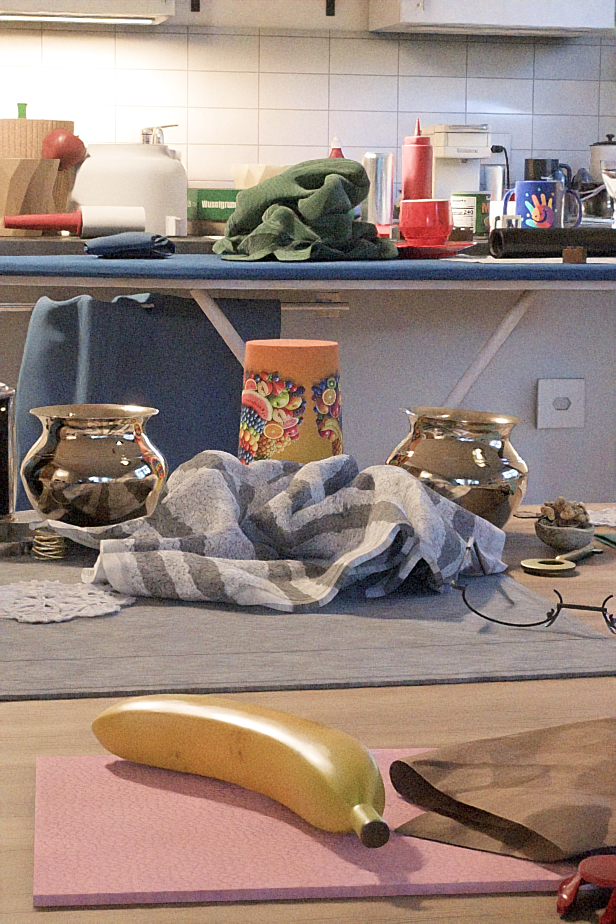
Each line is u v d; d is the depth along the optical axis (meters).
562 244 3.186
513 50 5.882
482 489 1.366
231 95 5.723
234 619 1.123
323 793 0.733
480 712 0.940
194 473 1.254
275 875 0.702
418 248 3.111
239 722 0.794
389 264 2.904
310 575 1.224
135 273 2.862
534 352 3.594
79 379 3.164
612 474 3.655
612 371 3.630
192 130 5.712
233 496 1.248
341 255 2.999
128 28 5.637
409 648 1.058
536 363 3.597
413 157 3.690
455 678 0.995
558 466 3.631
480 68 5.867
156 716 0.817
